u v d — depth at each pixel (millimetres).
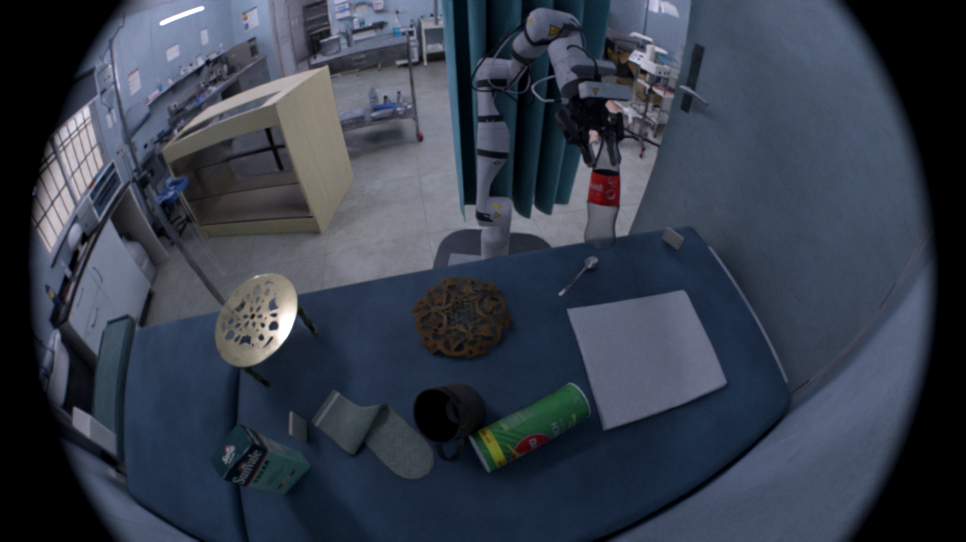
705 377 510
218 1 1842
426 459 449
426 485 424
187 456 369
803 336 571
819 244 480
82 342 481
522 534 371
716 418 462
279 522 343
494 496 414
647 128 2823
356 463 439
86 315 559
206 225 1726
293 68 4443
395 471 433
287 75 4033
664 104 2897
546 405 451
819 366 494
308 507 375
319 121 1560
